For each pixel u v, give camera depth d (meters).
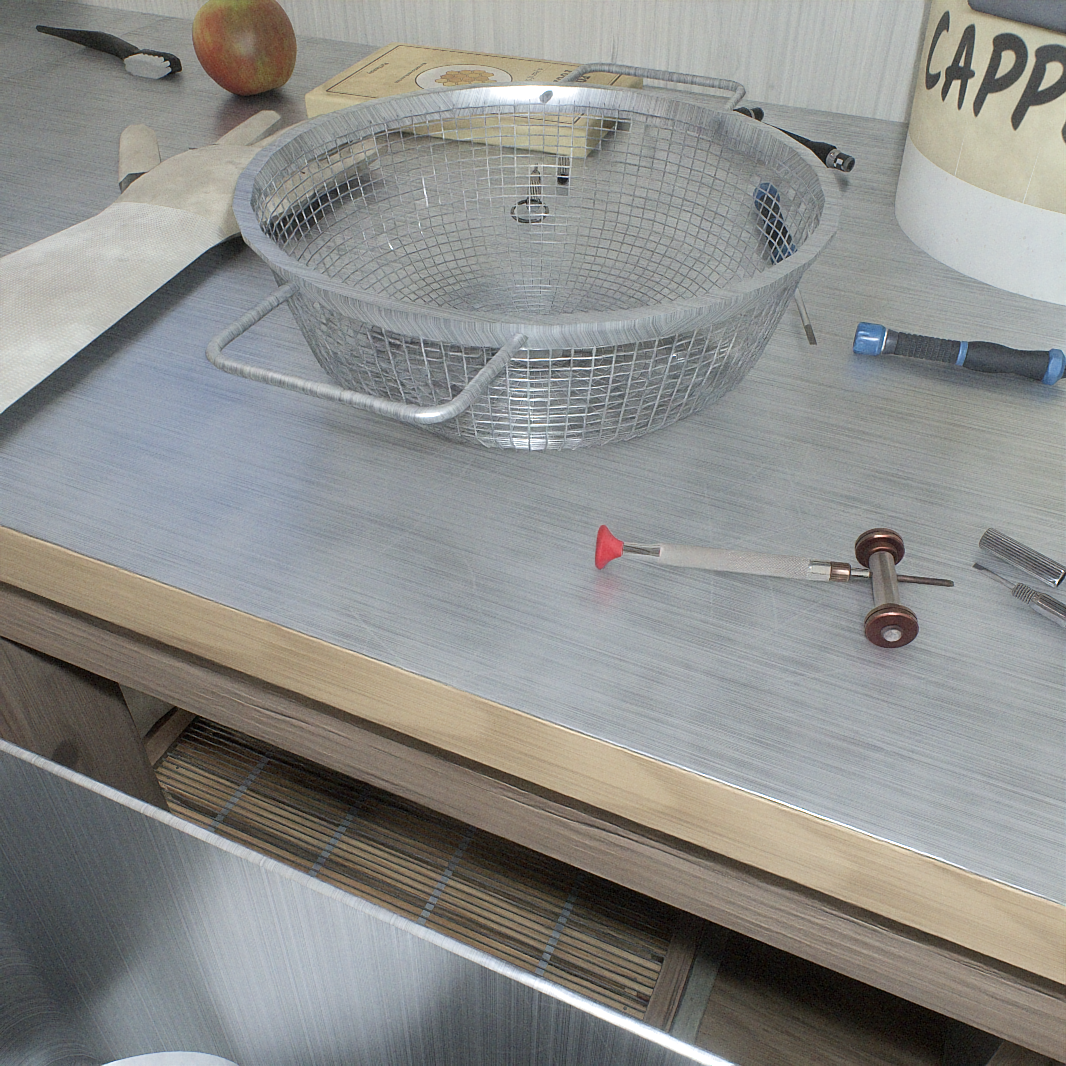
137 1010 0.469
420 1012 0.335
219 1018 0.426
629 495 0.403
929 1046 0.882
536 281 0.539
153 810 0.335
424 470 0.415
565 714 0.320
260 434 0.433
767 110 0.743
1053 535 0.386
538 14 0.786
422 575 0.368
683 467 0.417
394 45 0.798
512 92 0.523
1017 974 0.331
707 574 0.369
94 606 0.397
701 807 0.313
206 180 0.581
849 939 0.358
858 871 0.300
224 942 0.372
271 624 0.352
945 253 0.553
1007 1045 0.452
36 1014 0.525
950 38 0.510
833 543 0.382
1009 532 0.387
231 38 0.712
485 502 0.399
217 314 0.511
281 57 0.733
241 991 0.395
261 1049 0.426
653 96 0.512
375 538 0.383
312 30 0.874
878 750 0.310
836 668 0.335
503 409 0.446
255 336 0.495
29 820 0.383
